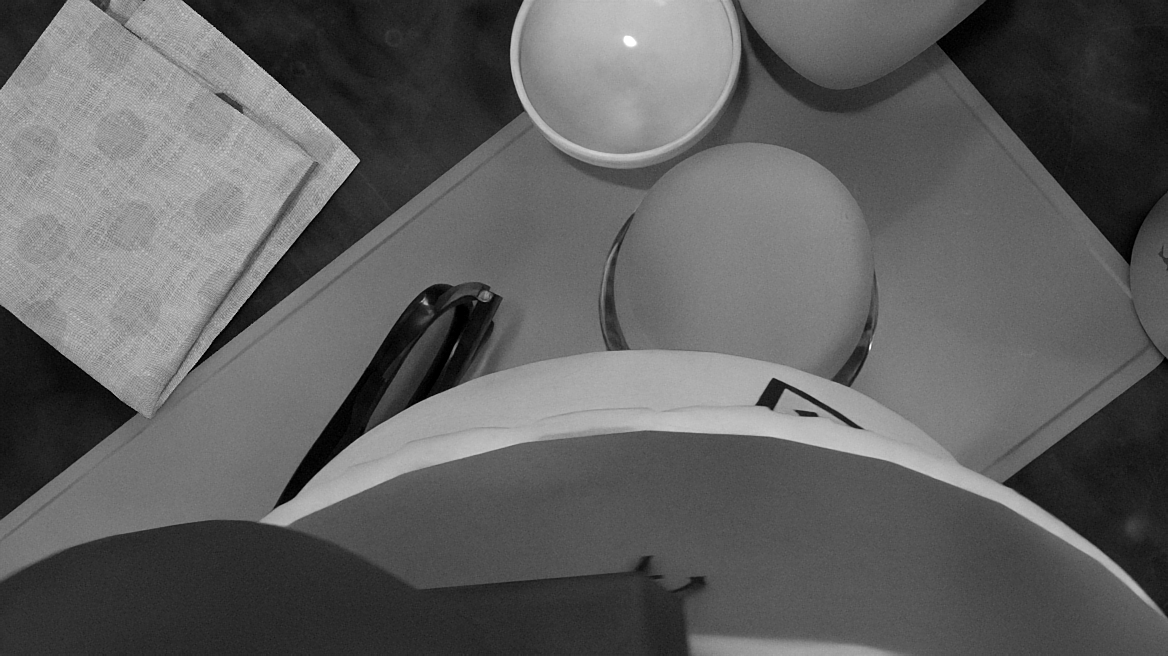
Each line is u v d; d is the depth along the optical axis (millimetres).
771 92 369
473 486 56
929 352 355
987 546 53
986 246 356
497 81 381
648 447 57
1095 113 358
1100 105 358
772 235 163
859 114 365
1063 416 349
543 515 51
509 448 59
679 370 103
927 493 57
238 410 380
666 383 100
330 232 383
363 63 387
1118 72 358
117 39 394
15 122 397
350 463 103
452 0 386
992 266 355
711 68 357
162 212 386
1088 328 350
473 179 378
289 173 377
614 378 101
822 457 58
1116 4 360
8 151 395
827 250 163
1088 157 357
